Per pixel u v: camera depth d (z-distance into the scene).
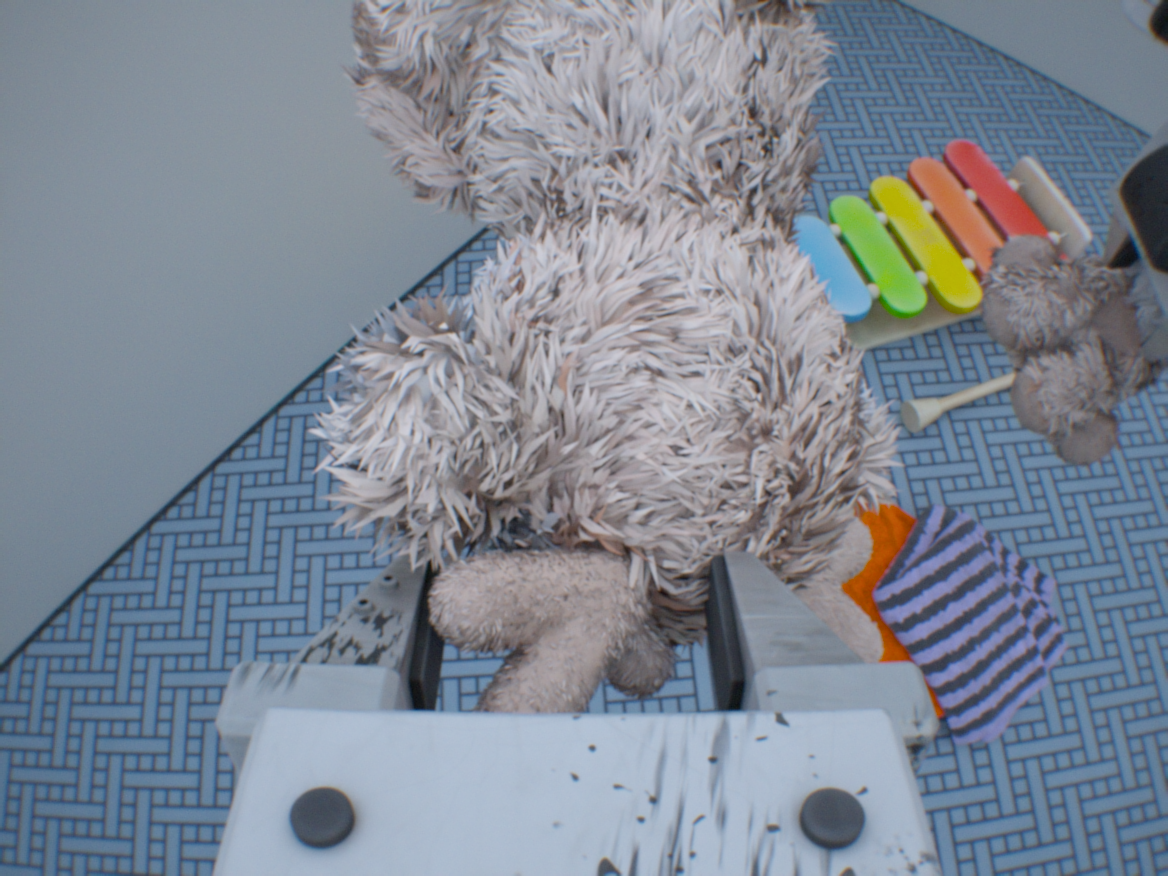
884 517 0.585
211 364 0.602
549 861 0.077
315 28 0.501
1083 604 0.591
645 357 0.143
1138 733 0.543
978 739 0.533
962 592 0.550
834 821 0.078
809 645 0.122
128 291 0.507
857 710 0.091
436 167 0.194
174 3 0.417
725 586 0.139
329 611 0.603
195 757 0.553
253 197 0.545
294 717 0.089
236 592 0.610
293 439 0.671
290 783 0.083
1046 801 0.525
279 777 0.083
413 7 0.162
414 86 0.176
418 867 0.076
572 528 0.148
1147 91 0.800
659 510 0.144
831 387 0.160
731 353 0.145
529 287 0.151
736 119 0.160
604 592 0.142
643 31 0.155
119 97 0.425
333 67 0.532
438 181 0.193
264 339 0.632
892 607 0.542
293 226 0.589
